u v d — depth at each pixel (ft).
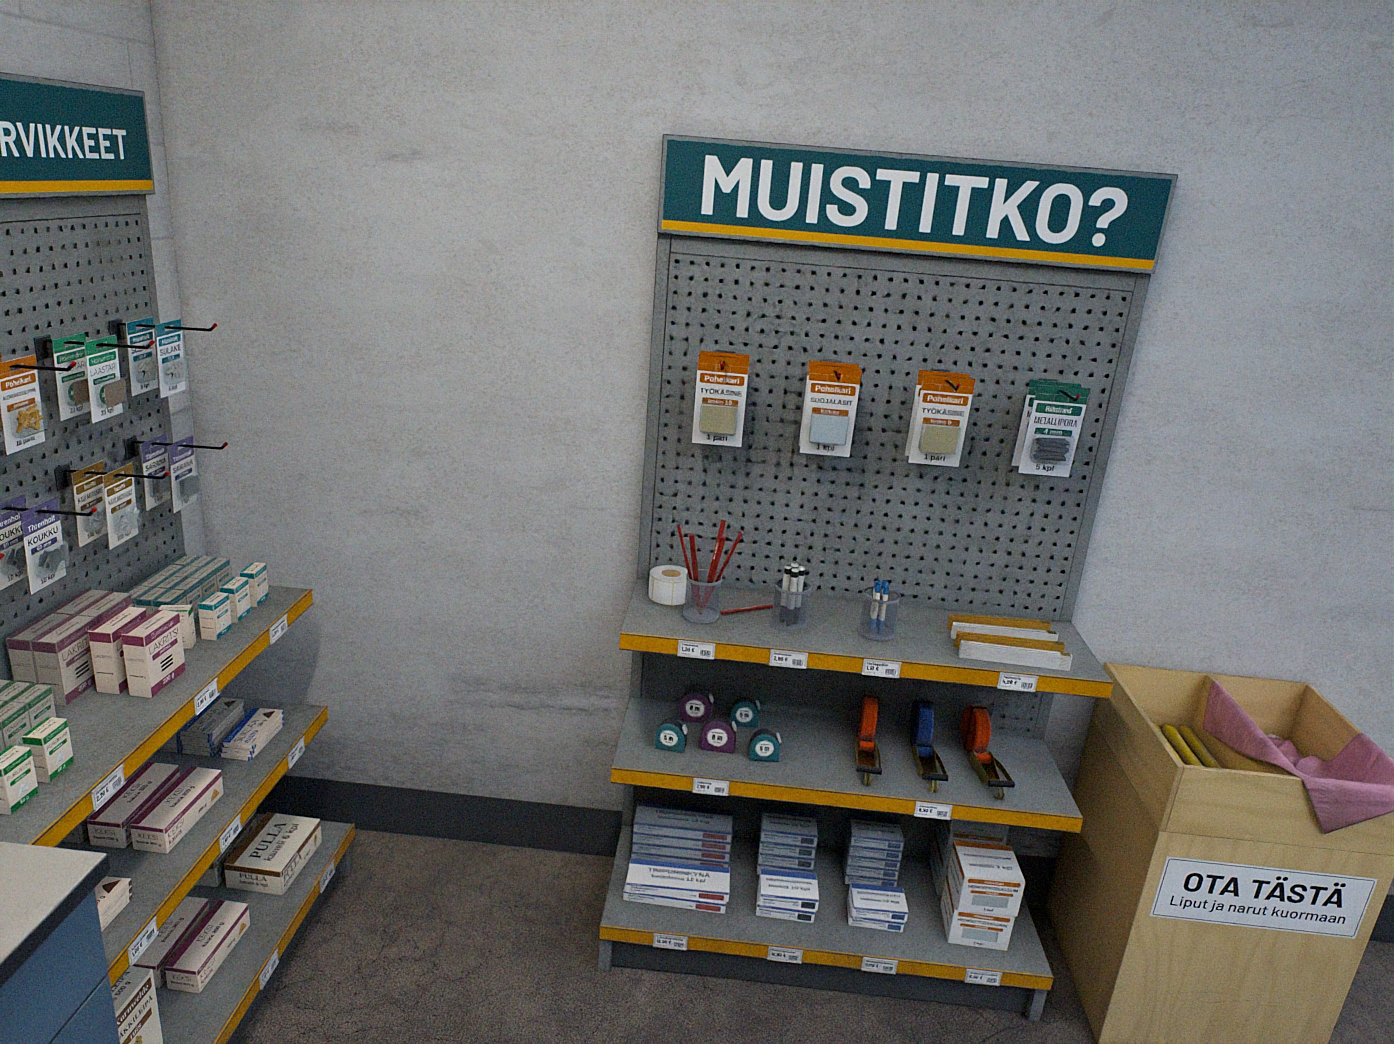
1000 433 7.243
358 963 7.608
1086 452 7.245
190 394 7.757
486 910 8.243
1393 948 8.640
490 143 6.957
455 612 8.245
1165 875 6.848
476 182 7.054
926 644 7.122
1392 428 7.178
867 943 7.545
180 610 6.561
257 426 7.808
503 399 7.587
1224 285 6.927
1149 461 7.389
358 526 8.040
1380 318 6.927
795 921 7.710
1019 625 7.367
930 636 7.254
